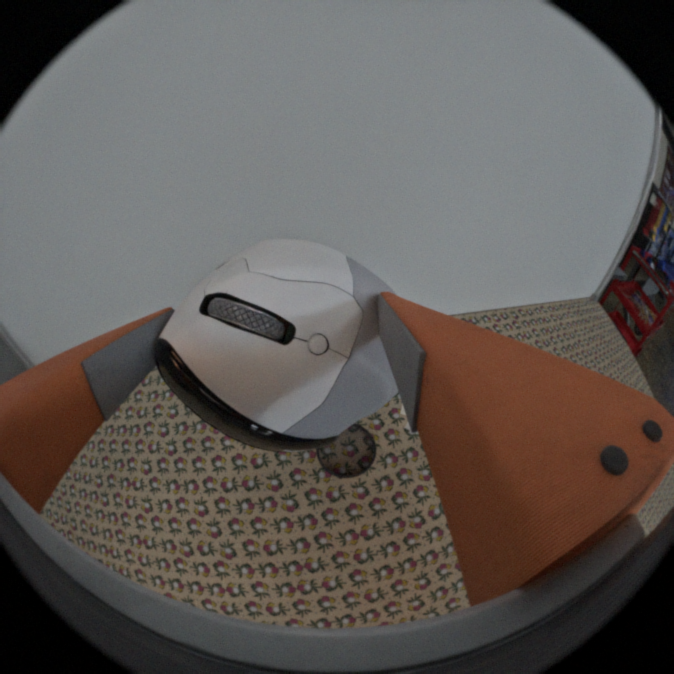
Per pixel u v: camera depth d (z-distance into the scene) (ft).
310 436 0.332
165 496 0.952
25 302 0.811
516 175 1.002
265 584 0.760
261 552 0.857
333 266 0.315
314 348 0.300
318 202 1.010
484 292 1.641
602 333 1.730
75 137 0.446
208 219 0.947
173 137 0.654
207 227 0.972
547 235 1.335
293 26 0.437
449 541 0.891
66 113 0.333
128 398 1.247
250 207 0.960
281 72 0.581
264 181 0.893
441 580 0.769
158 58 0.382
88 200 0.675
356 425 1.240
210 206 0.909
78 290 0.947
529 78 0.567
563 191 1.075
